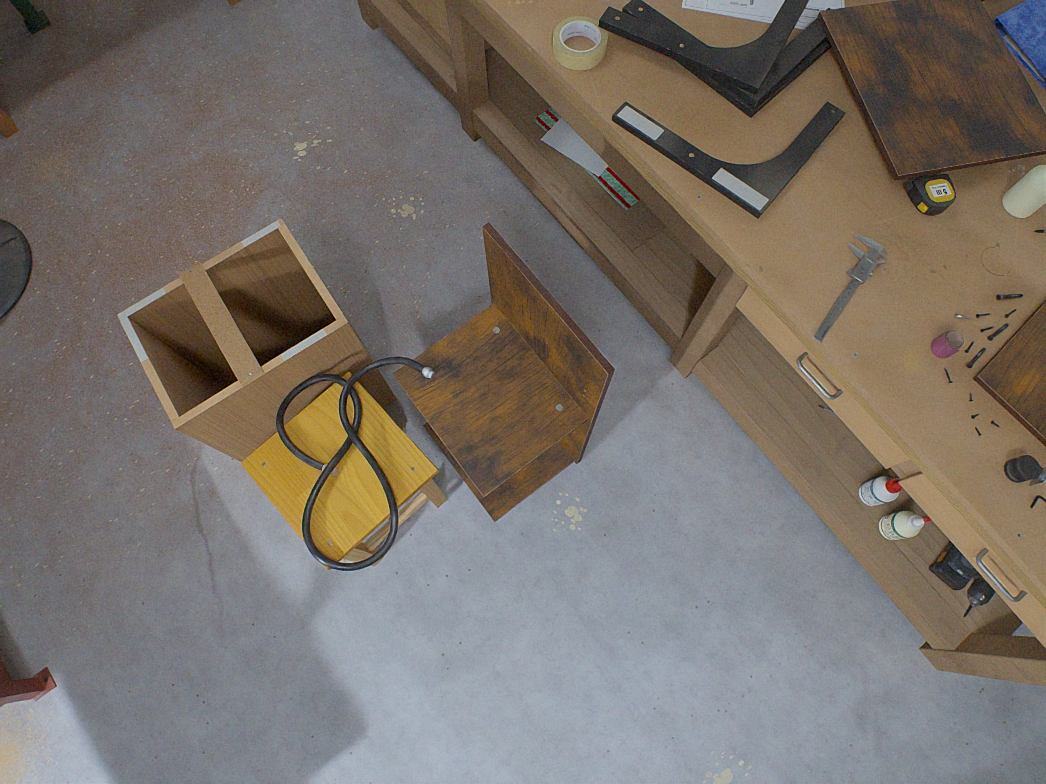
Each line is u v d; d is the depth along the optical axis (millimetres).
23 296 1986
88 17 2323
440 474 1802
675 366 1872
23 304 1978
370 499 1364
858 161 1238
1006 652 1340
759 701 1619
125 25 2305
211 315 1350
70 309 1970
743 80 1232
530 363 1420
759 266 1175
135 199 2081
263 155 2121
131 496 1796
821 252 1182
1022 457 1028
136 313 1376
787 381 1707
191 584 1724
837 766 1570
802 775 1566
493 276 1326
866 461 1642
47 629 1693
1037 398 1079
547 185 1893
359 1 2194
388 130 2140
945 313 1143
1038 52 1280
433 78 2080
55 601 1715
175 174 2106
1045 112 1270
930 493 1199
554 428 1377
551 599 1701
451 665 1657
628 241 1835
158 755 1601
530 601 1700
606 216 1860
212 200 2074
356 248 2012
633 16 1282
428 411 1392
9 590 1724
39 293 1988
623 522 1756
